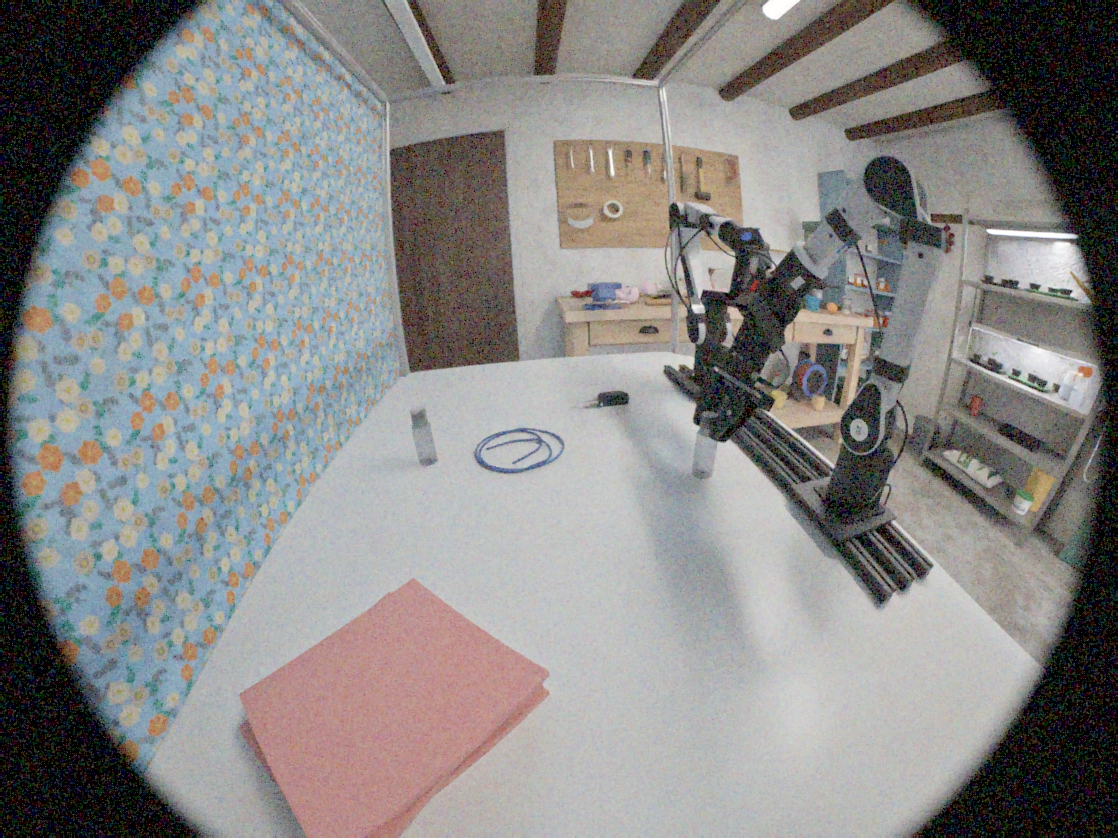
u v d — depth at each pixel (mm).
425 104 1689
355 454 686
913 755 124
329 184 601
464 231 2087
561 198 2028
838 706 193
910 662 198
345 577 391
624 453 644
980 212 1107
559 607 361
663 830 140
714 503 497
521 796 175
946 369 1454
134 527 188
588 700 259
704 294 614
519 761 205
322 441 632
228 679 220
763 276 442
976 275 1280
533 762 204
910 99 1010
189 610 232
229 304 359
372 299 911
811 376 2165
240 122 287
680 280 2134
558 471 605
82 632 108
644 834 140
